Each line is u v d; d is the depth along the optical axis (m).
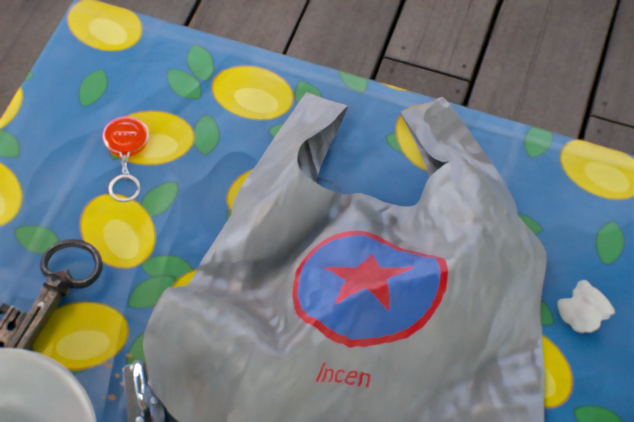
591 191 1.016
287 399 0.870
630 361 0.928
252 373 0.852
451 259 0.903
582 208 1.006
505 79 2.024
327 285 0.893
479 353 0.912
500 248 0.924
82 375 0.907
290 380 0.863
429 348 0.890
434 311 0.890
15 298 0.942
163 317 0.864
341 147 1.033
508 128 1.050
